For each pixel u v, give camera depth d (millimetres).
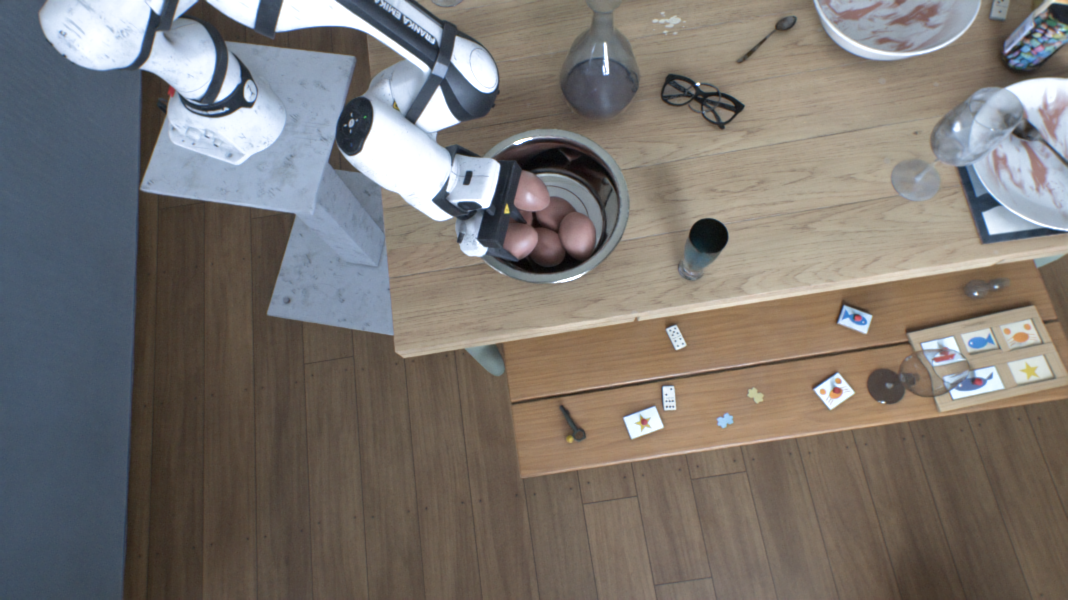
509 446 1739
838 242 1048
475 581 1651
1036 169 1047
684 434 1275
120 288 1794
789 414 1272
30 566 1379
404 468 1743
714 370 1311
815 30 1161
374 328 1847
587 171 1076
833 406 1265
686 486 1679
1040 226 1027
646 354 1325
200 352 1877
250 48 1293
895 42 1131
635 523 1662
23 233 1496
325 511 1726
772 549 1623
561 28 1202
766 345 1313
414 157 786
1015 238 1025
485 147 1143
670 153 1114
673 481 1684
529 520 1682
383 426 1778
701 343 1324
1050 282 1761
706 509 1660
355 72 2110
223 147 1221
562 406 1299
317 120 1235
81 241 1675
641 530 1656
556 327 1051
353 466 1754
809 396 1279
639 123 1135
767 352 1309
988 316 1290
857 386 1278
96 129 1804
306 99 1250
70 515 1501
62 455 1504
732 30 1174
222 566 1706
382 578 1669
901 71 1126
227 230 1982
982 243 1027
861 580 1590
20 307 1454
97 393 1641
